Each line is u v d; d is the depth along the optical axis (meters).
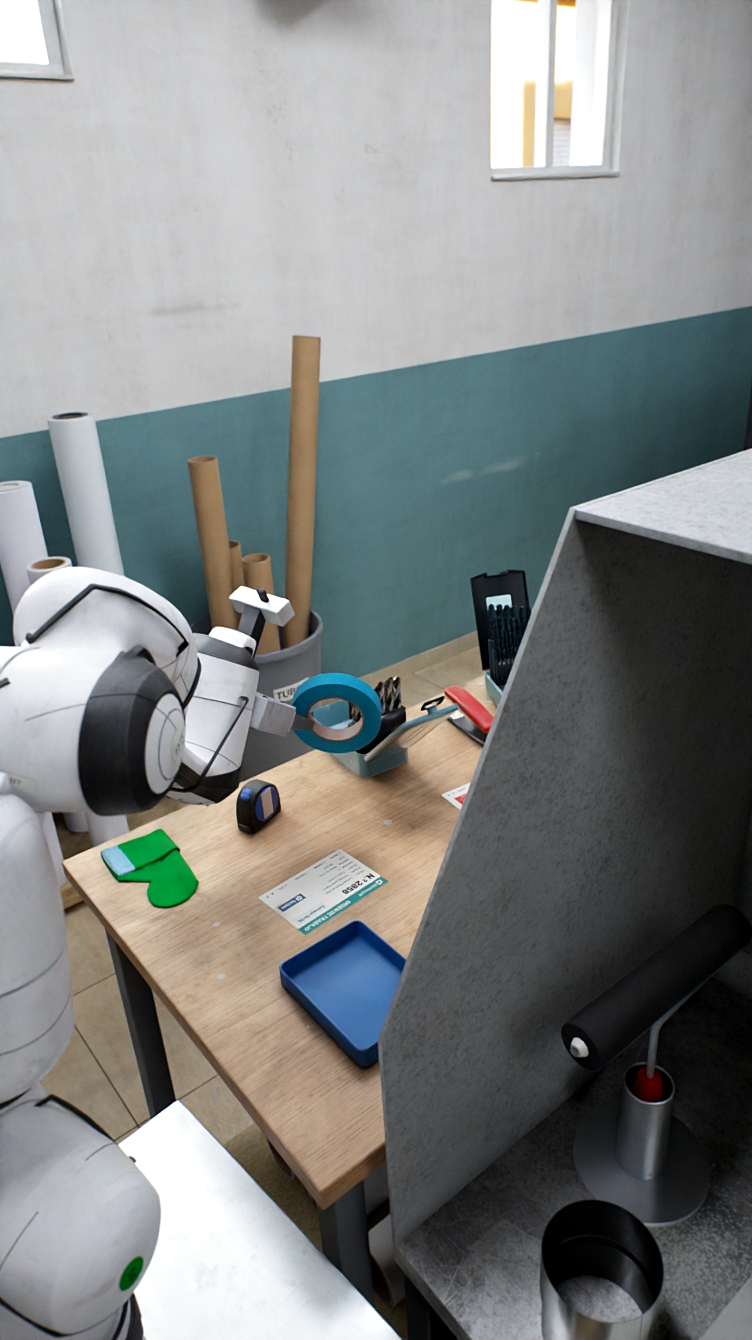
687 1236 0.896
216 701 0.974
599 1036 0.779
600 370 3.916
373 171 2.929
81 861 1.345
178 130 2.514
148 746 0.587
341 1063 1.001
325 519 3.256
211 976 1.126
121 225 2.501
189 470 2.608
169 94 2.470
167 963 1.150
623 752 0.869
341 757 1.545
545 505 3.976
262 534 3.109
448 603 3.793
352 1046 0.987
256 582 2.722
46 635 0.653
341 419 3.160
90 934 2.479
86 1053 2.122
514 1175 0.960
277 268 2.829
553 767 0.803
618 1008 0.800
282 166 2.733
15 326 2.416
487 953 0.834
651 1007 0.812
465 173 3.153
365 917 1.207
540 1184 0.950
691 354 4.277
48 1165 0.605
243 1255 0.930
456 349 3.380
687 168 3.846
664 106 3.645
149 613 0.708
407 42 2.858
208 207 2.634
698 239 4.040
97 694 0.581
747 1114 1.011
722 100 3.846
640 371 4.085
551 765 0.800
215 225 2.664
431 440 3.447
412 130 2.969
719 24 3.689
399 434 3.341
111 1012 2.229
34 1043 0.580
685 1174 0.947
